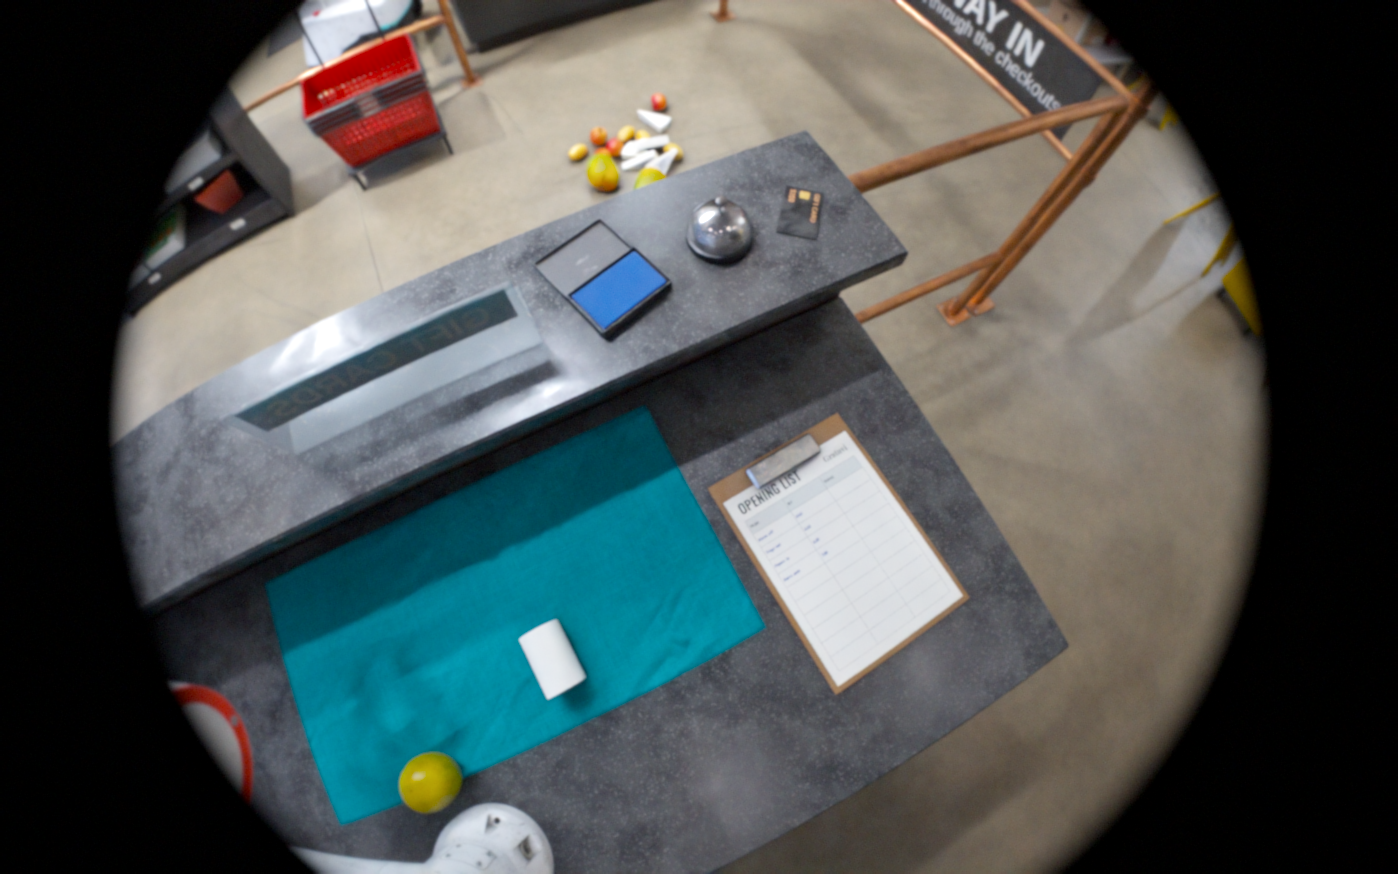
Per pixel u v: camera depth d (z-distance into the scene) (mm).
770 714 614
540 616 651
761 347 786
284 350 594
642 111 2163
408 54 1901
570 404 577
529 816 570
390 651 632
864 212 665
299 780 571
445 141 2055
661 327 603
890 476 717
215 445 551
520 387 576
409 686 618
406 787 516
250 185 1929
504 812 555
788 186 677
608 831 566
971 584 666
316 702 606
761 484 694
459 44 2095
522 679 624
